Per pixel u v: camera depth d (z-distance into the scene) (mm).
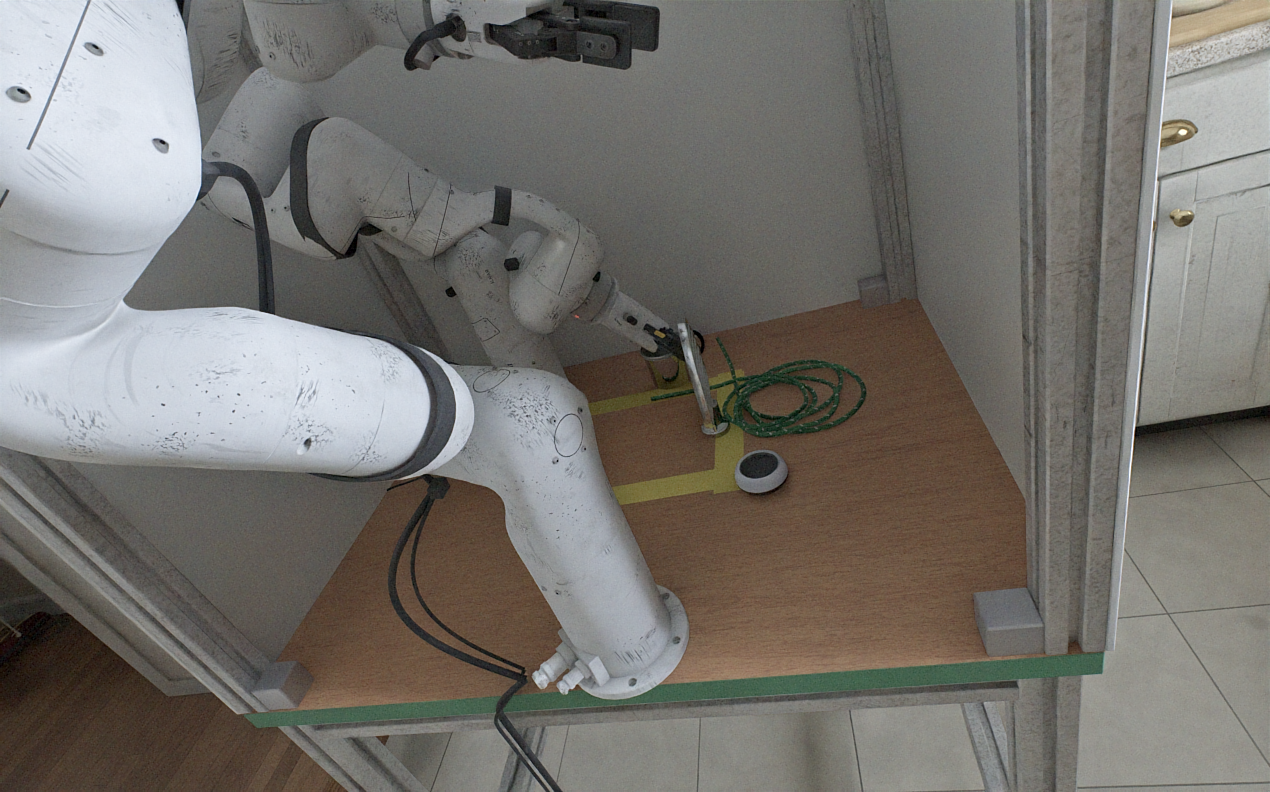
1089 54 283
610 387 1067
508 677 615
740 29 850
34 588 2542
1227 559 1270
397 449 377
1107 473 394
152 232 257
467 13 499
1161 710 1097
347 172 647
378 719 687
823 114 894
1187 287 1283
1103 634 472
